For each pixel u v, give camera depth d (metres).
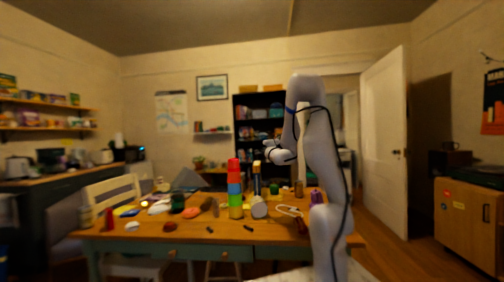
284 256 0.847
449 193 1.556
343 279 0.469
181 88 3.018
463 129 1.891
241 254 0.827
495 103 1.608
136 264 1.088
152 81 3.079
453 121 1.992
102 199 1.899
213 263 1.579
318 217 0.476
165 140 3.107
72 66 2.407
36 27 2.052
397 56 1.830
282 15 2.236
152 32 2.457
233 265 1.647
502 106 1.560
